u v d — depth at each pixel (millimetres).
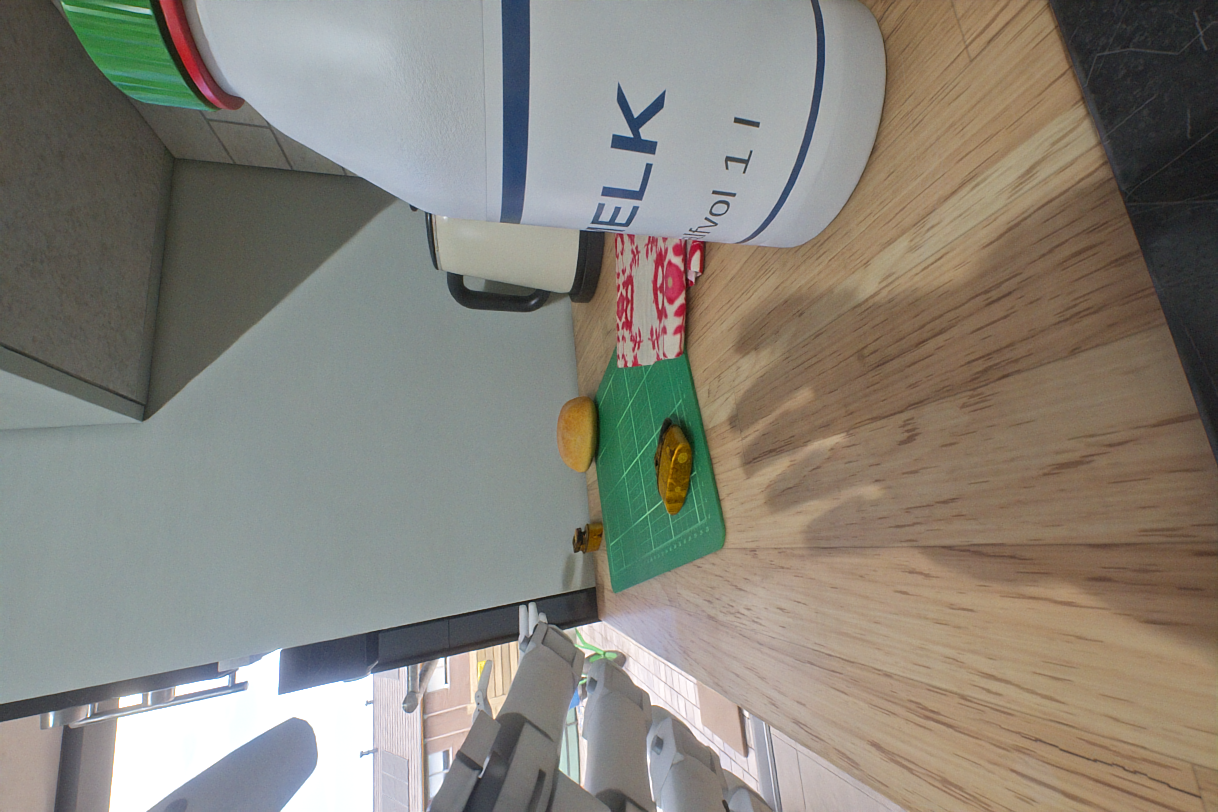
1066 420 112
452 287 591
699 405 306
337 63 109
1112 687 106
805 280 201
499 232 489
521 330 682
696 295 303
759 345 237
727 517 276
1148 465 98
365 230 637
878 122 157
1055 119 112
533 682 79
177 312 540
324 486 552
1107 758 107
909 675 159
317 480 551
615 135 132
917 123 147
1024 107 118
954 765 144
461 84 113
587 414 542
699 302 299
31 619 442
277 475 539
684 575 341
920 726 155
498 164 129
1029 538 121
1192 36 86
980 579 134
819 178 162
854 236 174
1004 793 130
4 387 380
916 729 157
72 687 441
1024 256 120
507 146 126
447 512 593
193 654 478
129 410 485
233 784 63
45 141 397
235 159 589
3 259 357
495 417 641
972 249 132
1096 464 107
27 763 943
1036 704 121
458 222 476
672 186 149
